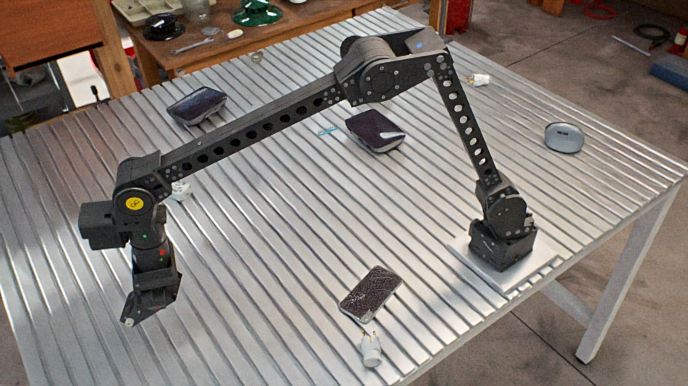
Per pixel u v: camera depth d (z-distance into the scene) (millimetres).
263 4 2174
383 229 1217
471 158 935
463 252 1138
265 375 964
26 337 1034
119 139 1509
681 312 2077
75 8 1542
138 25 2189
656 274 2213
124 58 1961
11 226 1255
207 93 1584
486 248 1098
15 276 1161
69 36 1572
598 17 3903
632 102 3123
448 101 844
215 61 2107
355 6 2309
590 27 3817
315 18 2223
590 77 3333
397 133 1418
